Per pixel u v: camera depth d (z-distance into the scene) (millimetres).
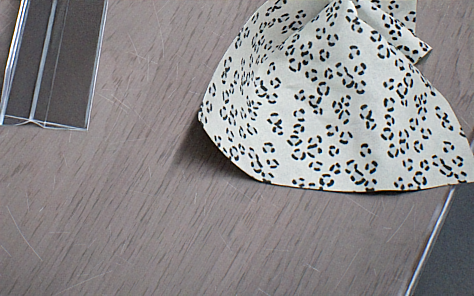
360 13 789
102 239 716
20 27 758
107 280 697
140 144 765
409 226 724
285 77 790
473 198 1072
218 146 728
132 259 707
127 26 837
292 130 772
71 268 702
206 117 724
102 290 692
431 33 835
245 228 722
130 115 782
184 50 822
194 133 772
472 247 1035
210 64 813
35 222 724
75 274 700
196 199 737
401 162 744
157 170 751
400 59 764
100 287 694
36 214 728
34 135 770
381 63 757
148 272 701
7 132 771
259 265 705
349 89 763
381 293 693
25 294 690
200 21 841
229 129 745
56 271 701
